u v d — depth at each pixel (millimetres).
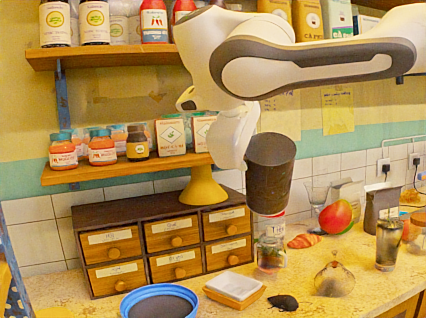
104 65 853
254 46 389
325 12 948
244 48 390
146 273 843
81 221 798
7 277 295
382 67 379
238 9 977
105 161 749
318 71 394
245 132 617
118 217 821
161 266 855
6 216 862
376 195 1066
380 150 1421
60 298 799
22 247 892
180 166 774
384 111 1410
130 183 1009
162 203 924
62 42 659
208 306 764
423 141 1555
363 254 966
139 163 763
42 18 638
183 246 876
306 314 703
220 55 408
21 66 825
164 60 855
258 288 766
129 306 755
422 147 1559
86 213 860
